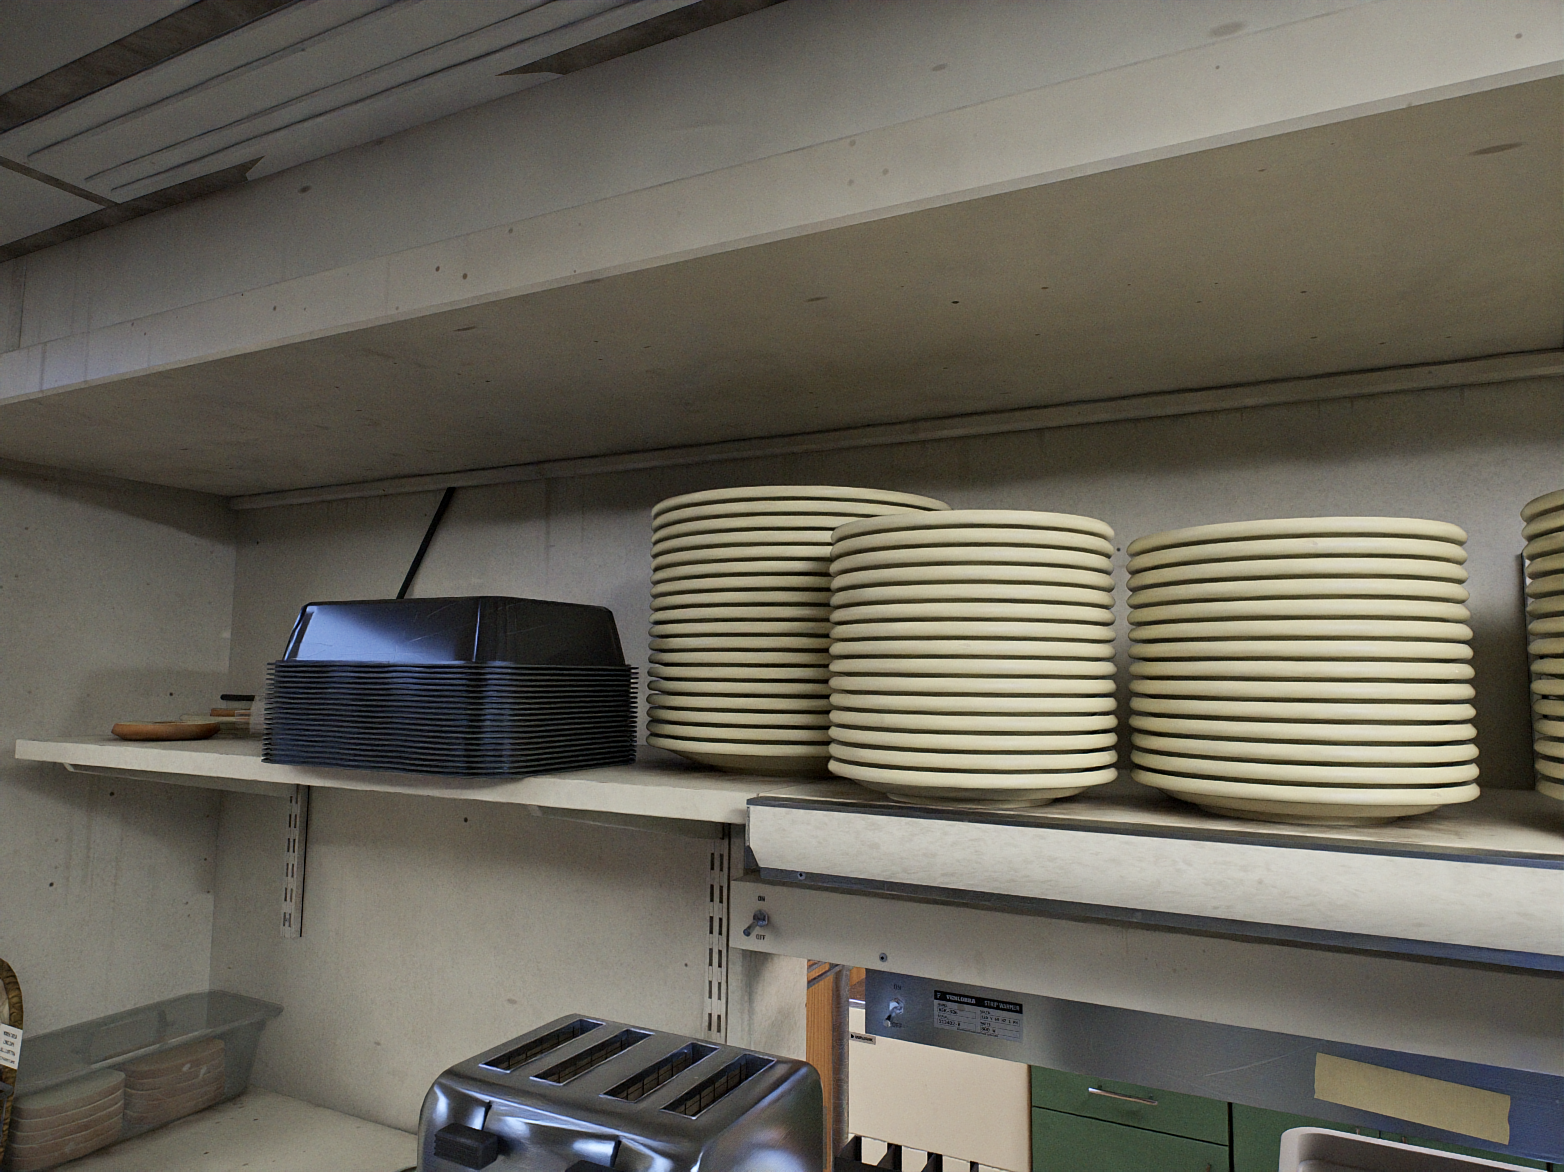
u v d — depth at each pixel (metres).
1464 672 0.531
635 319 0.711
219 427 1.044
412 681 0.755
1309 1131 1.287
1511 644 0.758
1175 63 0.469
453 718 0.733
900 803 0.614
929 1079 2.897
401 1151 1.153
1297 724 0.519
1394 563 0.518
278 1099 1.288
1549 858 0.452
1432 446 0.793
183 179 0.797
